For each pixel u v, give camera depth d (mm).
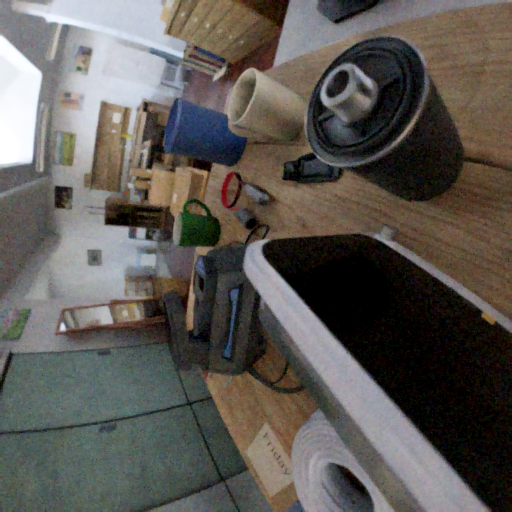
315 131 129
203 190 1635
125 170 4586
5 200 2029
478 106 130
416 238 181
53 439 1107
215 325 286
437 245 166
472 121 136
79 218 4409
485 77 121
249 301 293
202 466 1329
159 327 2748
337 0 305
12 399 1216
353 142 106
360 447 71
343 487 187
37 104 2606
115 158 4361
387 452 50
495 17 101
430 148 102
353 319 86
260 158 398
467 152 143
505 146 118
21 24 1476
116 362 2014
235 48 1938
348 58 107
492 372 68
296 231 315
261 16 1379
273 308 100
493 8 100
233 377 441
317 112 127
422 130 90
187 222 478
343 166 114
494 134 124
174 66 4195
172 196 2093
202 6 1341
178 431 1545
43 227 3838
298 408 290
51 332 2038
